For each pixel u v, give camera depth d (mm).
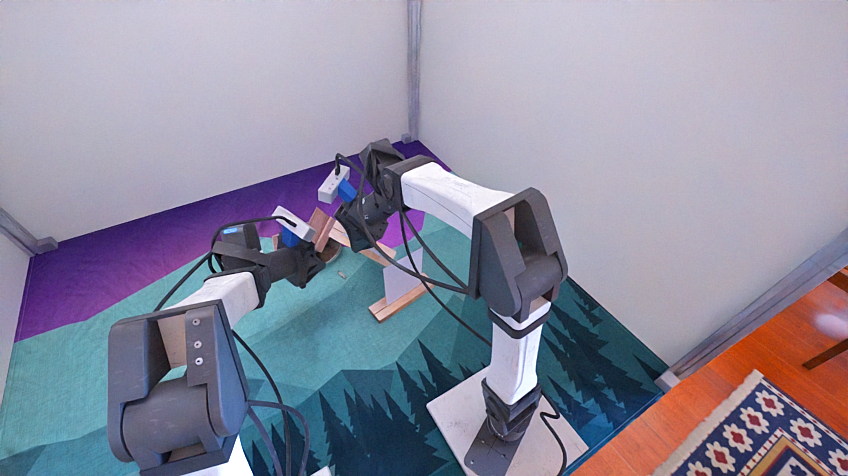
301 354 764
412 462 629
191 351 322
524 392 541
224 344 344
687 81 540
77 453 631
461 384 710
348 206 669
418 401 700
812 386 1526
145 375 314
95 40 762
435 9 991
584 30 648
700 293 641
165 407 307
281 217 601
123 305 841
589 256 836
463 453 627
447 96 1094
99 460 624
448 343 786
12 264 865
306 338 790
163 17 794
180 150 986
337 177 655
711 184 562
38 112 789
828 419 1435
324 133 1178
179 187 1049
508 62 832
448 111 1119
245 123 1029
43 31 716
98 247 965
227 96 960
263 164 1138
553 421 665
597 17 620
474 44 908
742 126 503
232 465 356
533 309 431
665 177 620
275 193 1134
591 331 812
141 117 892
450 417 667
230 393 337
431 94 1168
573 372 745
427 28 1055
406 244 647
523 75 808
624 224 724
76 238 987
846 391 1514
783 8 428
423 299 865
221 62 904
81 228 984
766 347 1649
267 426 665
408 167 530
